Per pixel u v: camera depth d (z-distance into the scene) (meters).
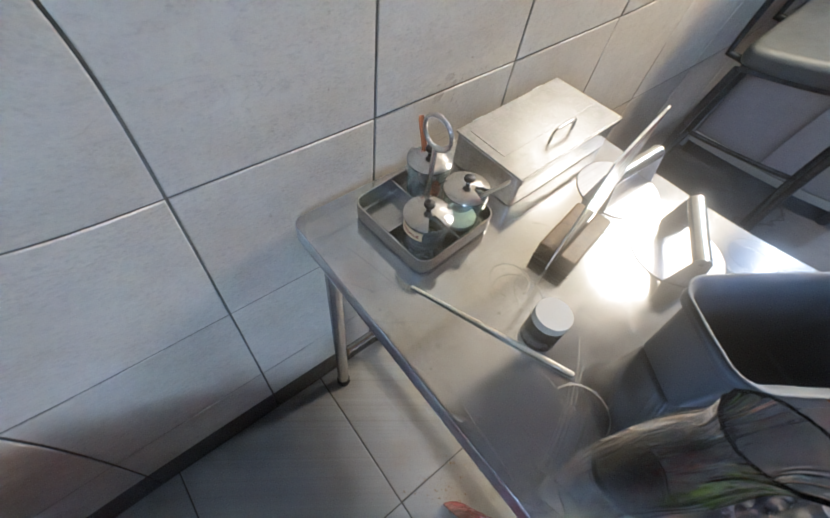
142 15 0.388
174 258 0.599
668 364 0.541
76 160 0.436
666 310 0.630
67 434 0.734
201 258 0.632
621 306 0.627
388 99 0.640
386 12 0.535
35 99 0.389
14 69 0.372
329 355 1.204
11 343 0.547
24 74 0.376
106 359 0.659
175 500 1.085
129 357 0.687
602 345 0.588
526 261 0.659
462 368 0.550
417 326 0.578
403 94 0.653
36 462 0.742
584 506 0.475
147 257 0.570
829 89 1.169
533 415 0.525
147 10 0.387
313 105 0.562
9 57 0.367
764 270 0.689
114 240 0.522
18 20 0.357
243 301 0.769
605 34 0.912
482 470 0.513
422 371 0.543
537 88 0.808
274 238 0.700
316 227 0.660
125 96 0.421
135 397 0.773
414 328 0.576
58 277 0.515
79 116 0.412
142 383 0.756
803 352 0.567
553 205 0.732
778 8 1.494
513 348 0.573
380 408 1.247
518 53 0.766
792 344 0.577
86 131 0.423
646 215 0.734
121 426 0.810
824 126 1.679
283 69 0.501
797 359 0.573
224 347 0.838
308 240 0.645
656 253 0.687
